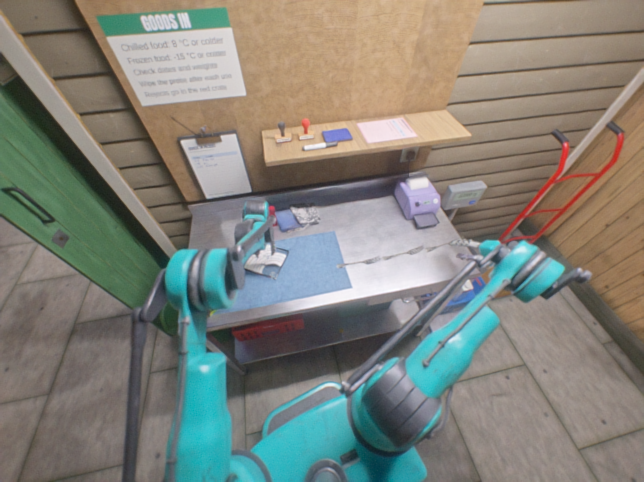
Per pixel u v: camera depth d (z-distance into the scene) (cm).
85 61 82.4
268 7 78.9
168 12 75.1
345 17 84.6
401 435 41.3
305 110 105.5
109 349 178.7
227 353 134.4
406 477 52.9
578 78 123.4
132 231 149.3
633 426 149.8
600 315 185.3
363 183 139.3
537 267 49.1
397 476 53.0
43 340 182.6
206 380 38.1
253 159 117.8
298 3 79.6
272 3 78.3
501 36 102.0
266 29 82.9
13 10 70.7
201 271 39.1
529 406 156.7
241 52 86.2
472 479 136.9
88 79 86.4
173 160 110.3
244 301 103.5
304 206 133.2
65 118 92.4
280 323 149.3
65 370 170.7
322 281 108.7
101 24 74.1
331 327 164.7
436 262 114.2
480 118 129.8
